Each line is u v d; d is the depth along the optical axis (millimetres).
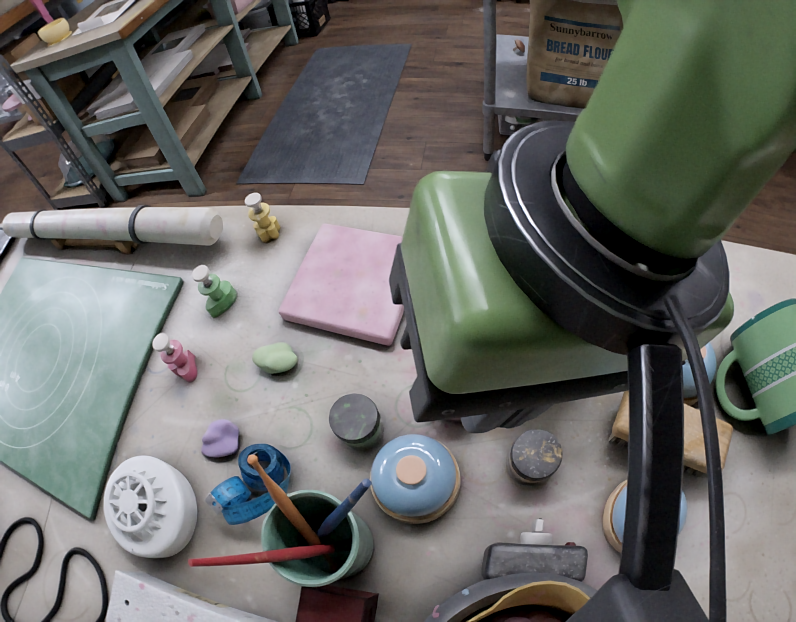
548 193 100
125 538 337
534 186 100
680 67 57
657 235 82
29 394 451
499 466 377
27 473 397
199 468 402
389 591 334
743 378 380
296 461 398
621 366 123
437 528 357
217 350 464
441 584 333
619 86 73
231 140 2080
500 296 98
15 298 541
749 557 294
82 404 437
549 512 352
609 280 89
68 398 442
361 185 1797
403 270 140
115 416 426
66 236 548
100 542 365
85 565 352
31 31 2334
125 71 1287
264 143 2019
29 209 2160
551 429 388
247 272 511
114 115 1531
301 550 289
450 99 2041
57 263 560
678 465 80
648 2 58
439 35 2414
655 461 80
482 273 100
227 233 546
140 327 479
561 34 1275
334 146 1938
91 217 522
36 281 550
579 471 366
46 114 1444
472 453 386
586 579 317
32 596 335
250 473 365
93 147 1668
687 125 63
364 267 473
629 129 73
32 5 1228
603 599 75
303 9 2509
